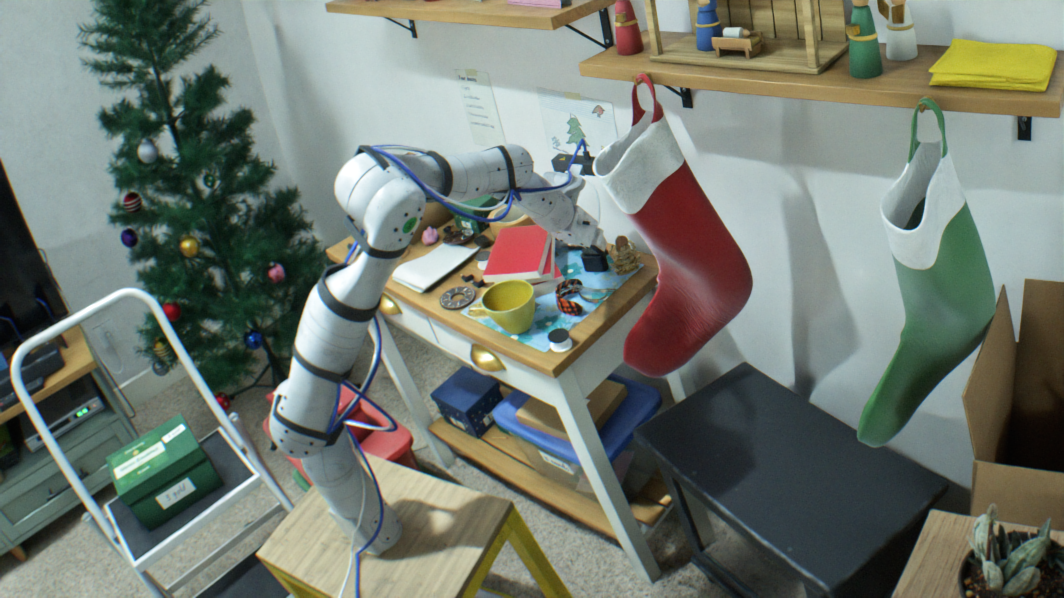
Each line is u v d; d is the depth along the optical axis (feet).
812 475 3.325
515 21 3.626
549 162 4.830
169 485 2.576
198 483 2.768
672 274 3.653
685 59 3.445
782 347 4.413
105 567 2.797
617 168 3.158
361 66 5.711
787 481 3.291
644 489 4.500
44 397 3.135
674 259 3.486
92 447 3.464
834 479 3.287
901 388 3.179
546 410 4.358
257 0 6.570
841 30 3.485
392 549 2.573
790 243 4.120
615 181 3.151
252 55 6.989
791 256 4.146
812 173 3.914
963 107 2.805
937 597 2.015
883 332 4.039
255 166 5.239
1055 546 1.845
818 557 2.784
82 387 3.805
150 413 4.771
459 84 5.050
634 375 5.214
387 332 4.741
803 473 3.343
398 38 5.291
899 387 3.157
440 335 4.033
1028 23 3.213
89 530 3.063
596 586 4.027
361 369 6.252
